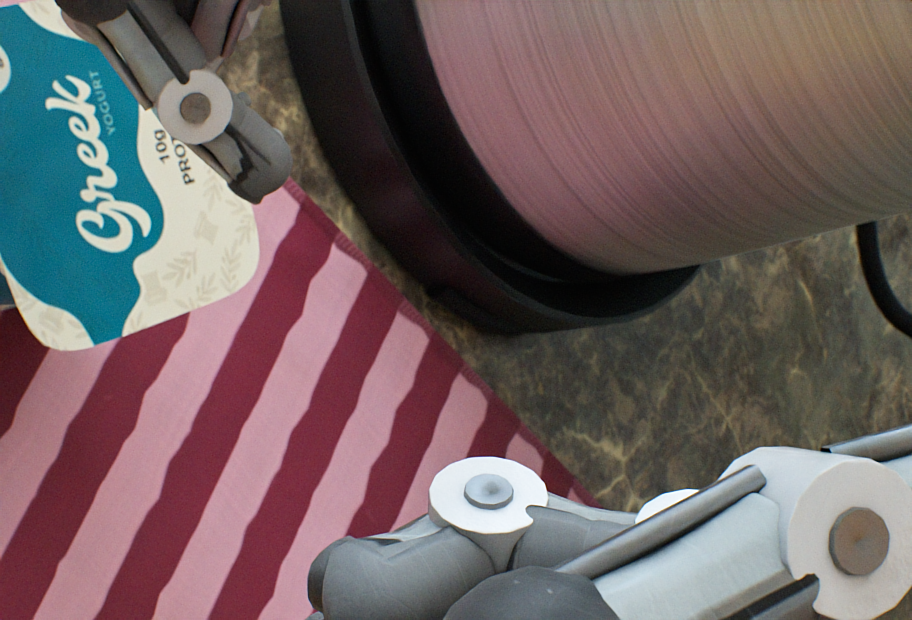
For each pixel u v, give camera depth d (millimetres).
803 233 479
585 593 125
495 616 124
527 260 501
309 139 479
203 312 446
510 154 466
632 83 438
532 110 455
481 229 492
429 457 497
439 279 496
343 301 480
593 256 494
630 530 130
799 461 134
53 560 407
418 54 464
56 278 349
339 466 473
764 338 623
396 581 146
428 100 468
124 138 366
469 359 514
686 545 130
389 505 484
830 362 652
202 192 379
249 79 466
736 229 471
